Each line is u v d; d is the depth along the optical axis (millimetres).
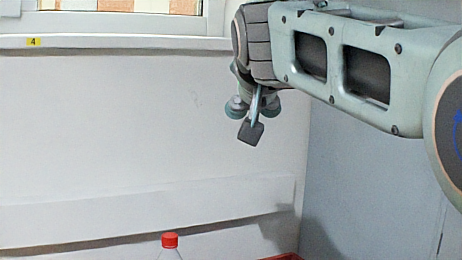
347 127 1141
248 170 1213
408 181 977
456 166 191
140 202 1027
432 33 224
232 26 483
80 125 975
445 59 193
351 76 300
